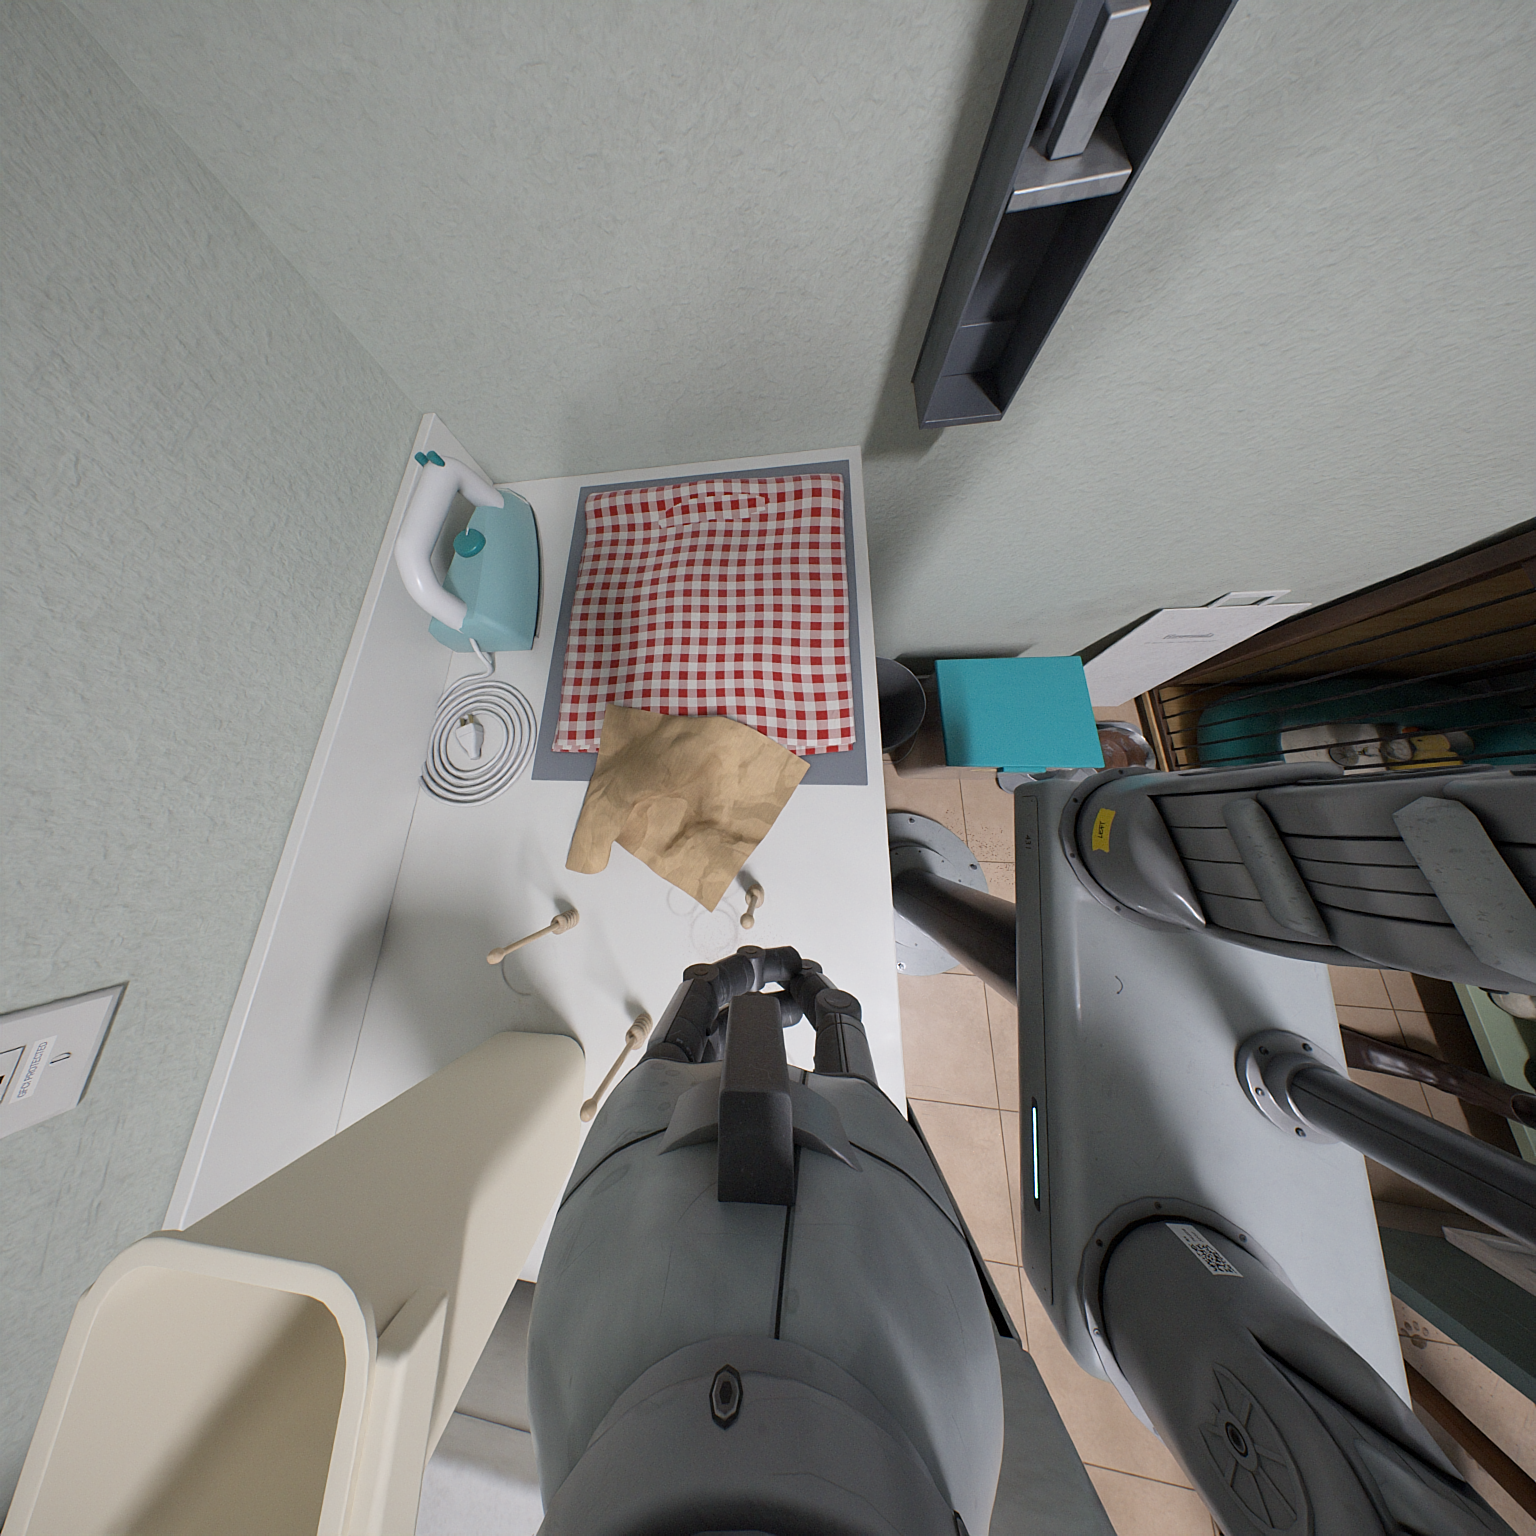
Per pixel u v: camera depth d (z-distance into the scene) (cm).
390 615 40.5
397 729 41.3
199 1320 18.4
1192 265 32.1
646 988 35.2
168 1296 17.6
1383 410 42.6
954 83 24.5
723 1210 5.7
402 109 26.0
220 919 29.4
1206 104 24.9
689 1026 11.5
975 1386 5.1
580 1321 5.4
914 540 64.2
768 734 38.5
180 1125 27.4
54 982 22.6
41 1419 15.4
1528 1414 76.0
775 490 44.6
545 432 47.8
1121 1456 81.8
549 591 48.7
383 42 23.7
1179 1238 28.4
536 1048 32.3
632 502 47.1
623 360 39.9
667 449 49.5
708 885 35.6
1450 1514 18.0
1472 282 32.6
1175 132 26.0
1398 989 94.6
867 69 24.1
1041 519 59.1
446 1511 23.3
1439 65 23.5
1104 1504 80.4
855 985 32.9
